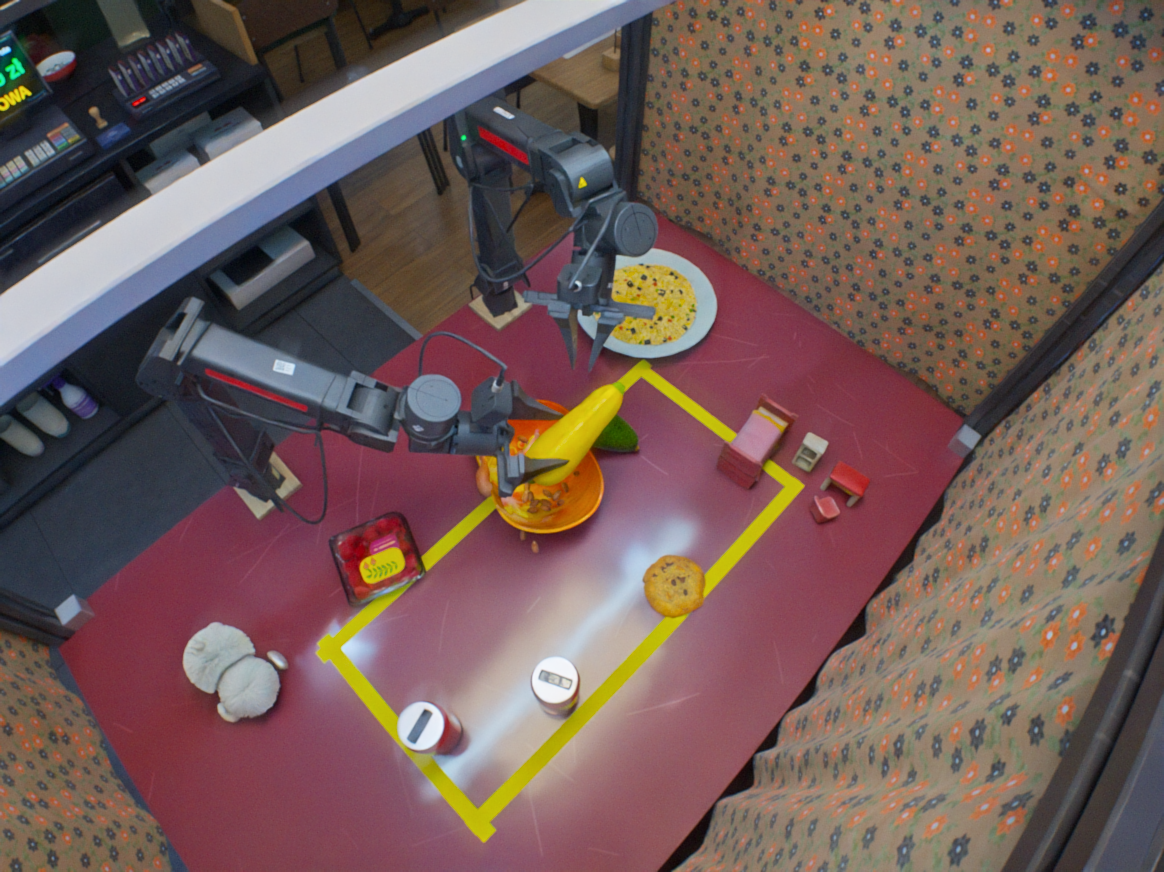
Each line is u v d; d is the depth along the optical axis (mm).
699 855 776
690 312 1220
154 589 972
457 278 2512
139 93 1597
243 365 696
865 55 863
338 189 2282
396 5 3414
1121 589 316
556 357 1207
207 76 1651
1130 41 609
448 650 938
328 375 743
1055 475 567
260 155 246
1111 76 649
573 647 943
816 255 1185
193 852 785
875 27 824
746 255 1298
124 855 694
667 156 1285
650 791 844
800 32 900
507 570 1002
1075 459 541
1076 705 284
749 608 974
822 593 986
